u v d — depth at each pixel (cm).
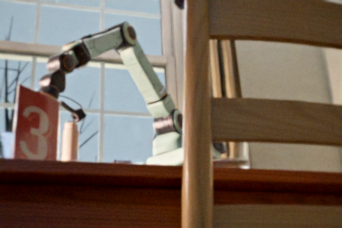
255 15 61.6
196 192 53.6
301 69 208.3
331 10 64.8
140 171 80.3
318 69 210.5
